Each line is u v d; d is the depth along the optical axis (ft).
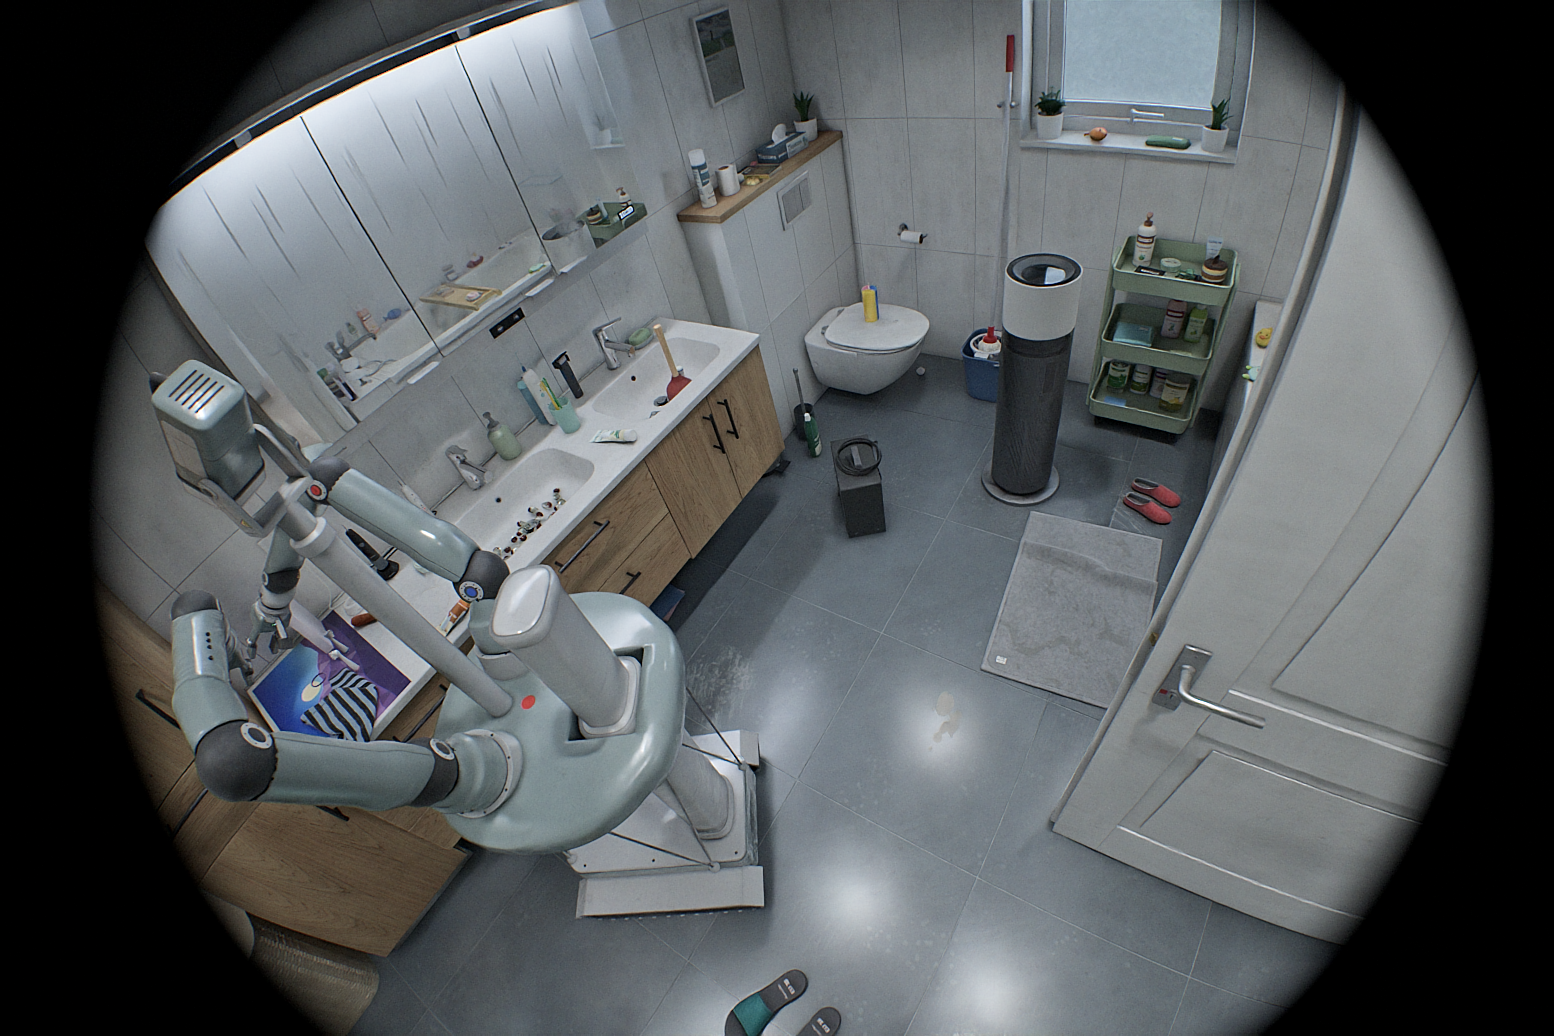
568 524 5.365
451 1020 5.111
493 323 5.391
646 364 7.144
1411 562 1.849
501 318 5.443
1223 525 2.220
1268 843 3.628
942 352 10.671
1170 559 7.156
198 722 1.919
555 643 3.038
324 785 2.240
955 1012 4.637
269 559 3.641
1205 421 8.554
